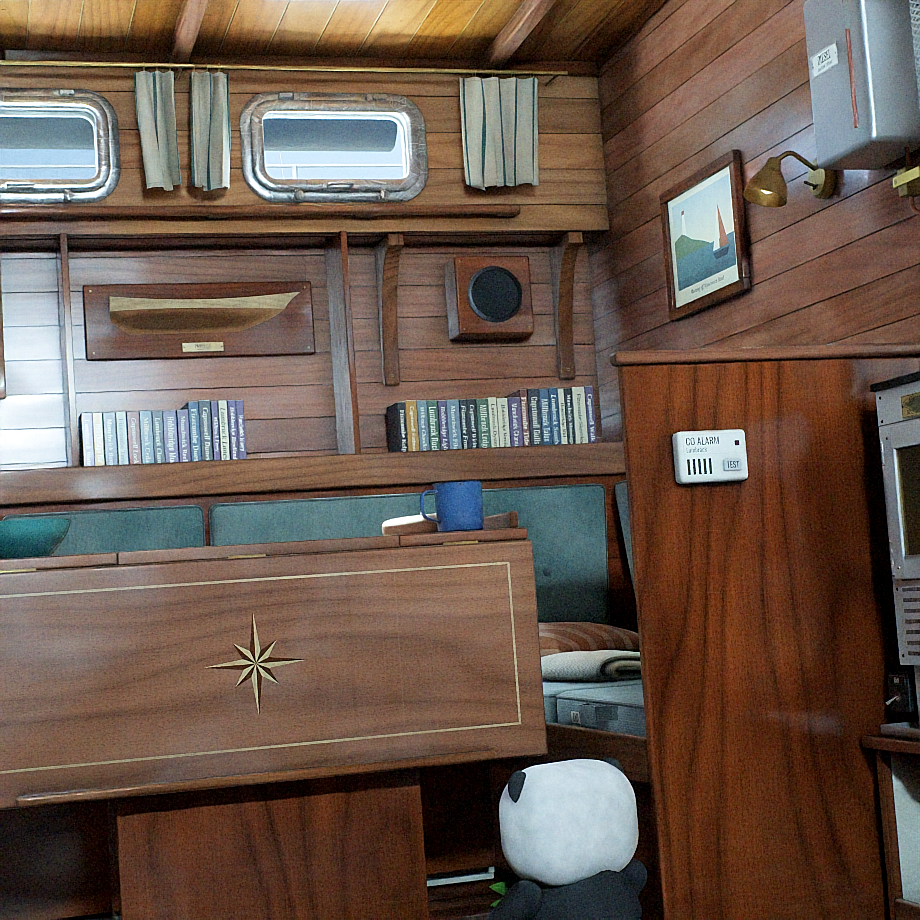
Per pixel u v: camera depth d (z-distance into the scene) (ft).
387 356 14.517
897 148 9.881
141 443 13.457
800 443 9.181
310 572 9.320
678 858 8.766
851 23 9.814
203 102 13.474
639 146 13.992
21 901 10.836
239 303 14.123
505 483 14.175
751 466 9.088
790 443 9.165
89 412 13.369
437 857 11.613
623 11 13.678
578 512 14.029
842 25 9.912
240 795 9.349
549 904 8.401
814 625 9.104
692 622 8.910
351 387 13.835
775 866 8.912
